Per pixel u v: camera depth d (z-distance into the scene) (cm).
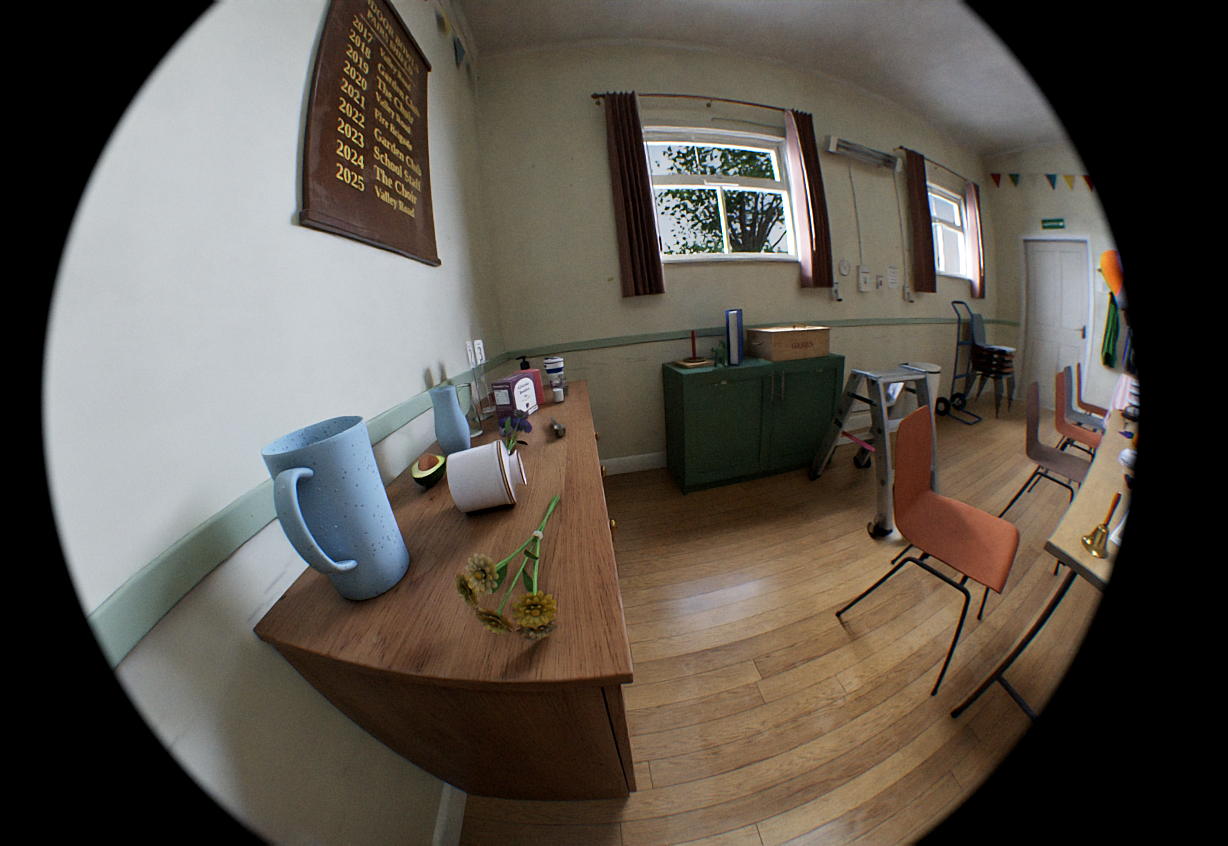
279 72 21.8
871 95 141.6
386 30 44.4
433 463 57.2
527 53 139.7
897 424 113.0
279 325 36.3
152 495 13.5
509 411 91.3
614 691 23.4
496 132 157.3
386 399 67.1
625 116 144.4
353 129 45.9
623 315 194.0
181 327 18.9
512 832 33.9
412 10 54.5
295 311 39.8
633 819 37.4
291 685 23.0
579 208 174.7
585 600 29.3
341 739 25.3
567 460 63.6
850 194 172.2
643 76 148.6
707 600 107.5
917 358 211.3
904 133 150.9
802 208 166.1
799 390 167.4
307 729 20.9
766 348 170.3
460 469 43.9
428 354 91.5
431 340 94.3
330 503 25.7
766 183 175.7
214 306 23.8
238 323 28.2
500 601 29.9
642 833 33.3
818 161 152.6
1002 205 144.3
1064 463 44.8
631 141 153.6
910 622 65.8
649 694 74.5
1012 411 166.6
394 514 48.1
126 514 9.6
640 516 169.9
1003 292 183.2
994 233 171.5
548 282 186.4
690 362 177.3
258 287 31.4
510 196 170.3
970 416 188.4
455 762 31.9
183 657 10.1
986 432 154.8
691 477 177.9
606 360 201.3
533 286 186.6
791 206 179.2
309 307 43.2
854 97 145.2
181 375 19.2
